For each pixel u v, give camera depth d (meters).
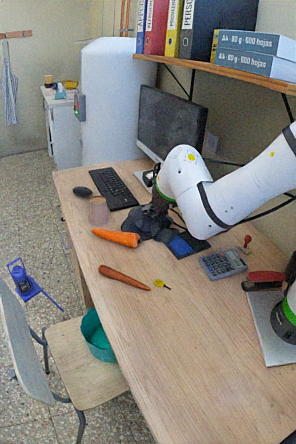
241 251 0.904
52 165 3.010
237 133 1.038
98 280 0.757
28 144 3.261
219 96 1.078
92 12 2.493
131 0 1.586
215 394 0.493
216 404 0.473
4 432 0.815
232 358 0.571
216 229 0.570
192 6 0.658
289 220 0.881
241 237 0.969
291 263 0.757
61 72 2.918
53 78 2.918
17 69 2.644
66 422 0.922
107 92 1.313
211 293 0.744
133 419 0.974
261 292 0.738
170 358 0.570
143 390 0.498
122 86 1.299
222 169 1.183
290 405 0.455
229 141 1.095
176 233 0.915
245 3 0.695
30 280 1.495
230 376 0.530
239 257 0.850
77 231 0.931
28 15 2.313
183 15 0.710
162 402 0.477
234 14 0.709
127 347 0.587
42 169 2.912
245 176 0.491
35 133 3.224
